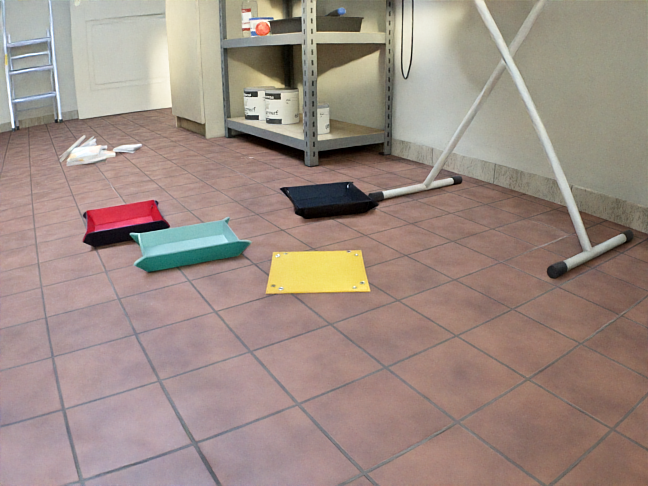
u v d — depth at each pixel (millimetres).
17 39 3360
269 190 1616
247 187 1655
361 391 683
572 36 1283
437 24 1713
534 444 566
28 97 3430
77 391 667
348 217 1359
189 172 1874
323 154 2113
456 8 1619
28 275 1033
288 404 658
